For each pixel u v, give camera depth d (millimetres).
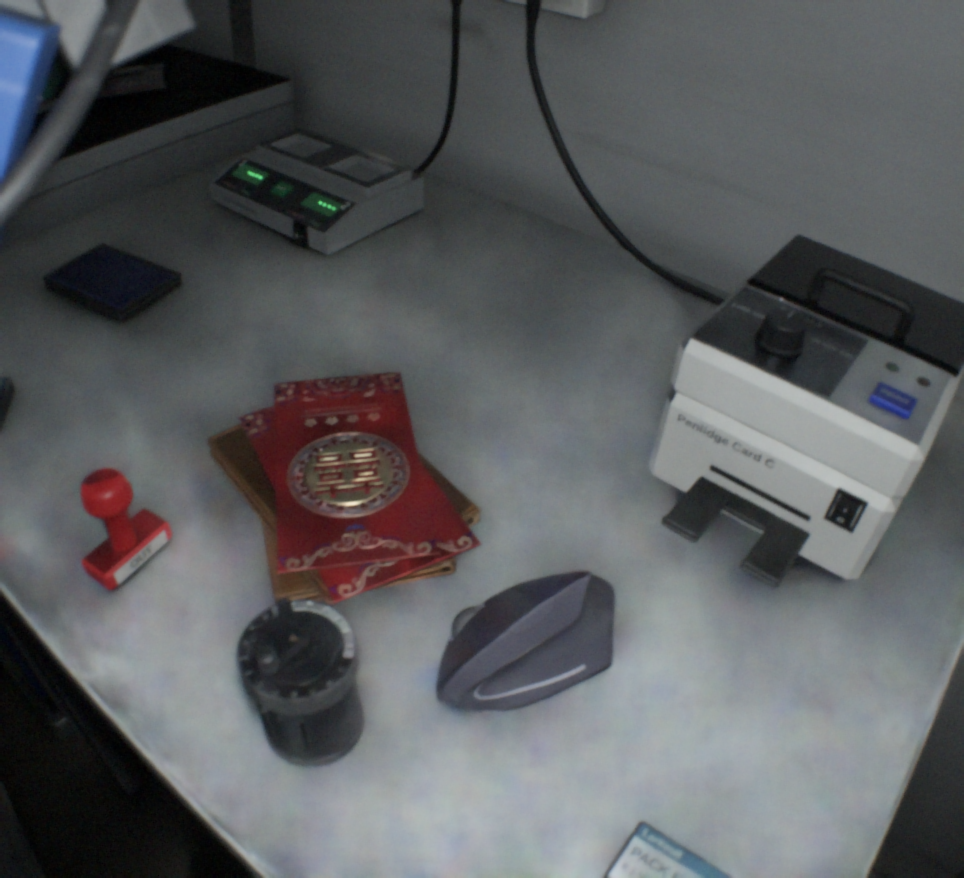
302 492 471
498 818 358
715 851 348
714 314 480
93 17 239
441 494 477
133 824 1166
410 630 435
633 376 616
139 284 662
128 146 808
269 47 970
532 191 833
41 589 438
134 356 606
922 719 400
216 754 373
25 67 195
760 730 396
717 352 448
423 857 342
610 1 665
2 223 172
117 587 443
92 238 746
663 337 658
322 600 446
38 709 1071
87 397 567
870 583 472
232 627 429
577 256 751
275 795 360
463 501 476
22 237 760
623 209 774
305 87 968
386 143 931
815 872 339
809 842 350
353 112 938
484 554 478
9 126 202
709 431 474
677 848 335
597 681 416
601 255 756
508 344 639
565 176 797
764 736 394
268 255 728
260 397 576
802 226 665
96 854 1121
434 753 382
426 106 863
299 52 942
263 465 488
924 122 554
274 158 801
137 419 552
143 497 497
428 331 647
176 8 253
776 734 395
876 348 461
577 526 498
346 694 350
